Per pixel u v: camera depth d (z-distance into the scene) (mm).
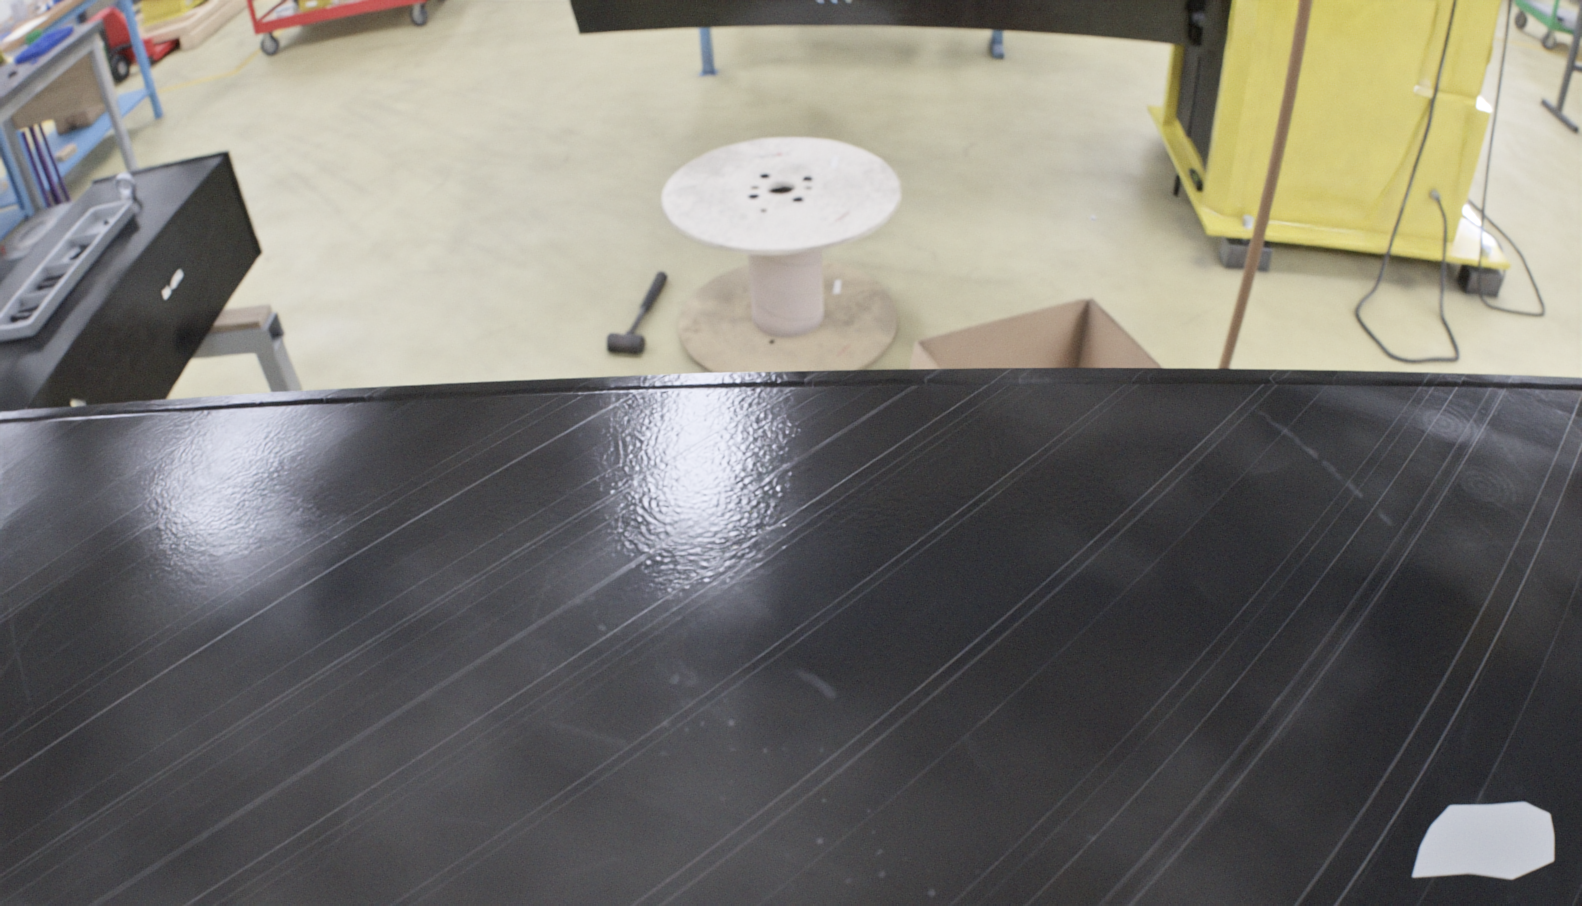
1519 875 154
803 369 2487
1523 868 155
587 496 245
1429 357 2451
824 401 267
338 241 3147
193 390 2611
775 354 2535
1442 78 2380
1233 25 2390
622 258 2924
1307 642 202
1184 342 2538
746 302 2702
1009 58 3968
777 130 3497
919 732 195
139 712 200
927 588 221
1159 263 2810
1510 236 2975
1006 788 184
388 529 240
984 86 3746
